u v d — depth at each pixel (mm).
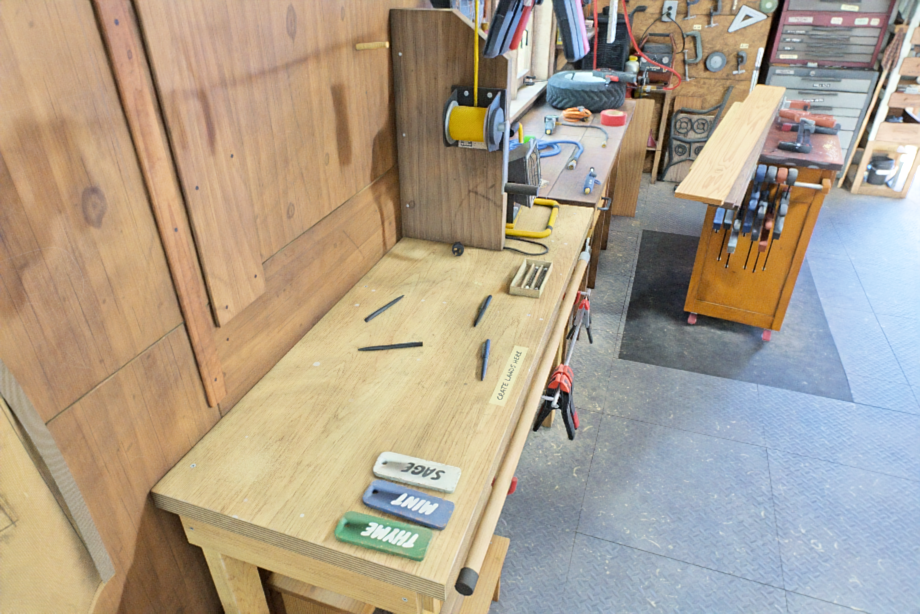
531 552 1852
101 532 869
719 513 1975
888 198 4362
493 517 1020
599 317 3003
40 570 679
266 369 1201
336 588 926
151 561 979
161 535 991
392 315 1382
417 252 1660
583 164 2307
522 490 2061
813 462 2166
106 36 736
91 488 839
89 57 727
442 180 1616
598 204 2212
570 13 545
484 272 1560
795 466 2150
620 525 1936
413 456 1004
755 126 2481
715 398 2470
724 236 2605
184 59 855
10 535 640
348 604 1224
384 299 1444
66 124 713
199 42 876
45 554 681
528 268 1571
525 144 1799
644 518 1959
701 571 1794
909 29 3869
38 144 686
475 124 1404
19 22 644
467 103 1475
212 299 1001
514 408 1107
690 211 4169
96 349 808
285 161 1143
